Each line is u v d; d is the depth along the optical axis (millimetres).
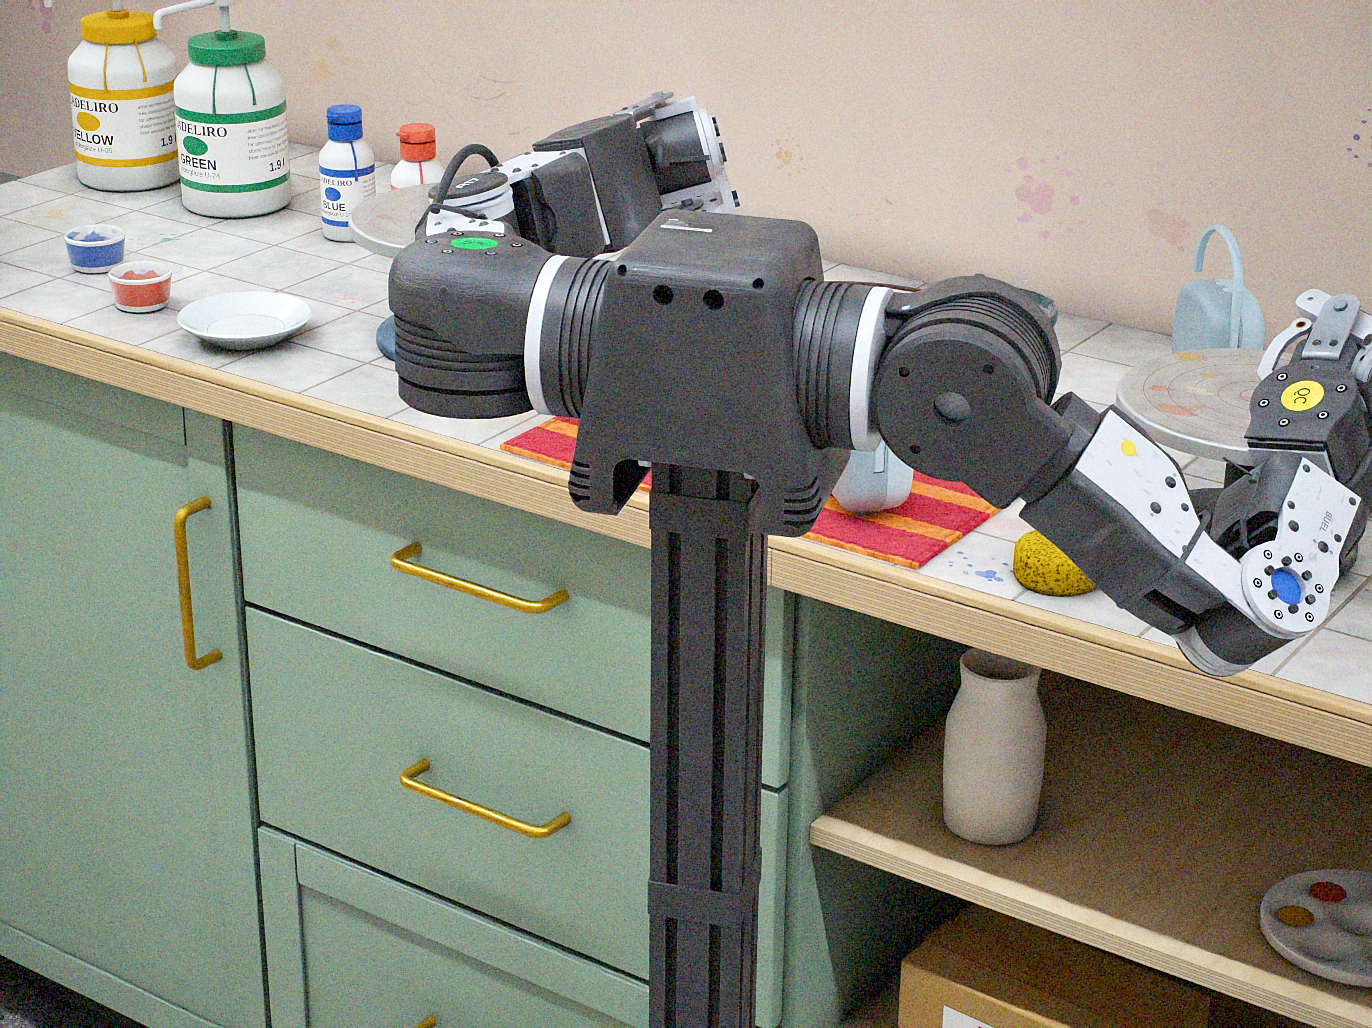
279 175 2622
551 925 2227
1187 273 2286
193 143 2586
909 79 2385
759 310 1412
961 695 1998
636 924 2163
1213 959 1879
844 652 2027
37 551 2476
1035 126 2324
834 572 1872
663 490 1509
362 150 2518
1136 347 2288
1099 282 2342
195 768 2448
